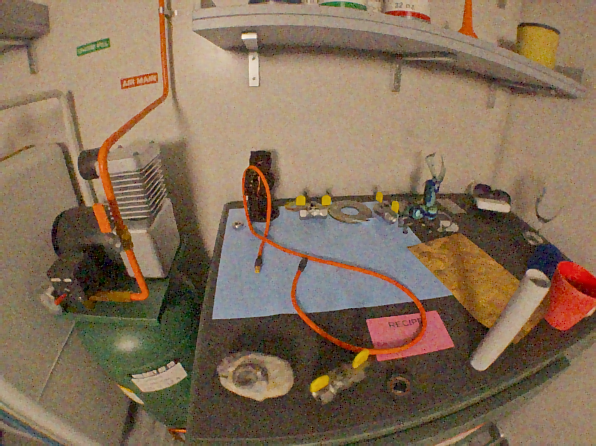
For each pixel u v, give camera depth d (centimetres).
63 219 45.8
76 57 47.8
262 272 48.8
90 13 42.8
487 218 66.6
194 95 59.8
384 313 40.2
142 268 49.8
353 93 64.1
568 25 37.6
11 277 37.1
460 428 27.1
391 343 34.9
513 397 27.2
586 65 36.7
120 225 35.0
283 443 23.9
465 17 37.6
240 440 23.6
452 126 70.9
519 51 43.1
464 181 81.7
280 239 57.7
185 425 65.8
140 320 42.5
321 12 30.7
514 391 28.0
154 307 45.0
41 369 40.2
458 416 27.0
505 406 27.7
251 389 26.8
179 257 59.8
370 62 60.0
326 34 38.3
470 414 26.9
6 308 34.3
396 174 77.7
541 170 59.4
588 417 34.9
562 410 43.4
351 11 30.8
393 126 69.8
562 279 30.3
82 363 56.3
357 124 68.7
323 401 26.5
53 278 35.0
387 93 64.7
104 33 46.6
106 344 43.0
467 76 62.7
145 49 51.4
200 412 26.0
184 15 48.7
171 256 55.7
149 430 76.9
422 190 81.7
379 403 27.3
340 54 58.5
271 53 56.9
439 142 73.4
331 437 24.5
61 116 54.8
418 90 64.7
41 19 37.5
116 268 53.7
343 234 59.7
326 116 66.8
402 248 55.0
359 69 60.9
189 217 77.3
